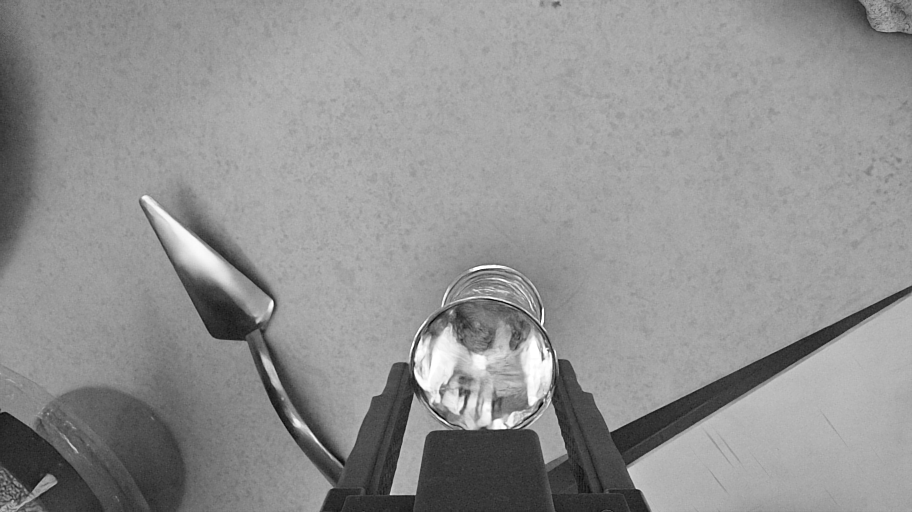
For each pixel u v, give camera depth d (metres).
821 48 0.261
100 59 0.310
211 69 0.302
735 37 0.265
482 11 0.278
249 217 0.315
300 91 0.298
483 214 0.297
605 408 0.308
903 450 0.310
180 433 0.348
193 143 0.311
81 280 0.337
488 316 0.297
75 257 0.335
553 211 0.292
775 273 0.283
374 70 0.291
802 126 0.268
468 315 0.298
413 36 0.285
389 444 0.178
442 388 0.247
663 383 0.301
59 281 0.339
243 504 0.351
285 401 0.315
